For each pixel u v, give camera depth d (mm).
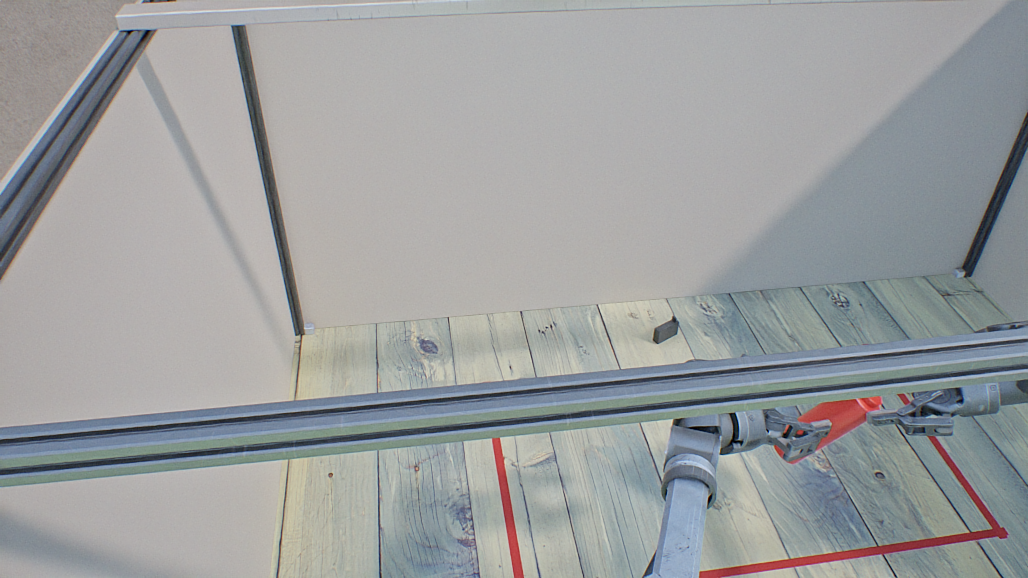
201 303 976
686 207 1656
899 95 1566
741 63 1474
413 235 1598
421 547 1272
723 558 1261
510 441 1455
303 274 1615
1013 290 1746
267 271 1429
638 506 1341
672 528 773
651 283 1768
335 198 1520
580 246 1677
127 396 706
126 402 702
